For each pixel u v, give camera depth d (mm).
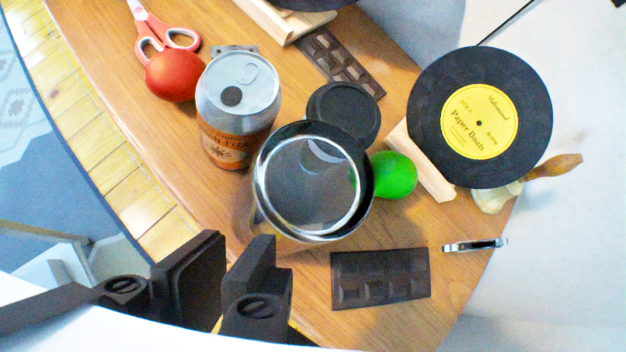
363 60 396
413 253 332
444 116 317
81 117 971
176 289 65
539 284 565
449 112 312
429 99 317
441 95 308
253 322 51
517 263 584
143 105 285
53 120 919
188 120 297
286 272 86
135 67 292
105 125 999
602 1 199
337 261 302
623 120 256
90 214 895
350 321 291
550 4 251
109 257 880
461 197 385
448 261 350
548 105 251
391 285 310
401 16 418
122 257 897
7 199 778
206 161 292
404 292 311
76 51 272
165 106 293
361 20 421
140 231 949
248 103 195
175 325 65
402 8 406
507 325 744
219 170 294
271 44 356
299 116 339
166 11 324
